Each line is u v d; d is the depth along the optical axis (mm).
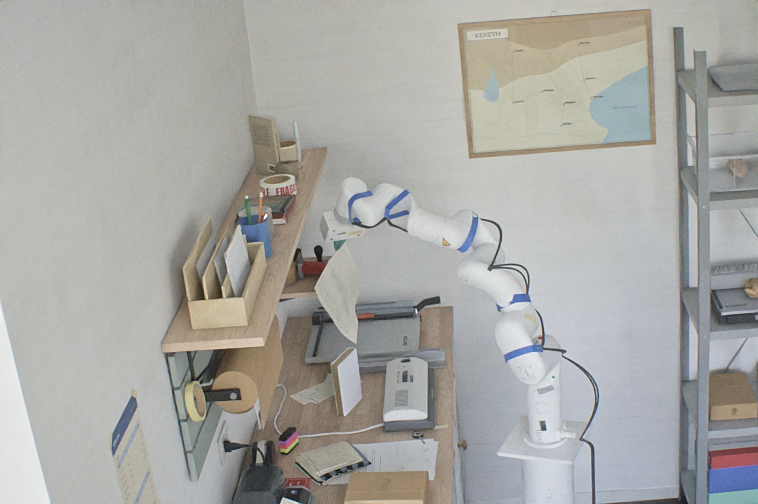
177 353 2761
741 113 4022
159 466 2634
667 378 4420
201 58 3349
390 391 3649
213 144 3428
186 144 3110
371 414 3676
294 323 4380
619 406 4480
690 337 4350
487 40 4002
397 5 3990
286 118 4170
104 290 2354
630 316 4339
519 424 3486
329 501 3244
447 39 4019
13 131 1934
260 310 2835
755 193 3763
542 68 4021
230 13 3801
